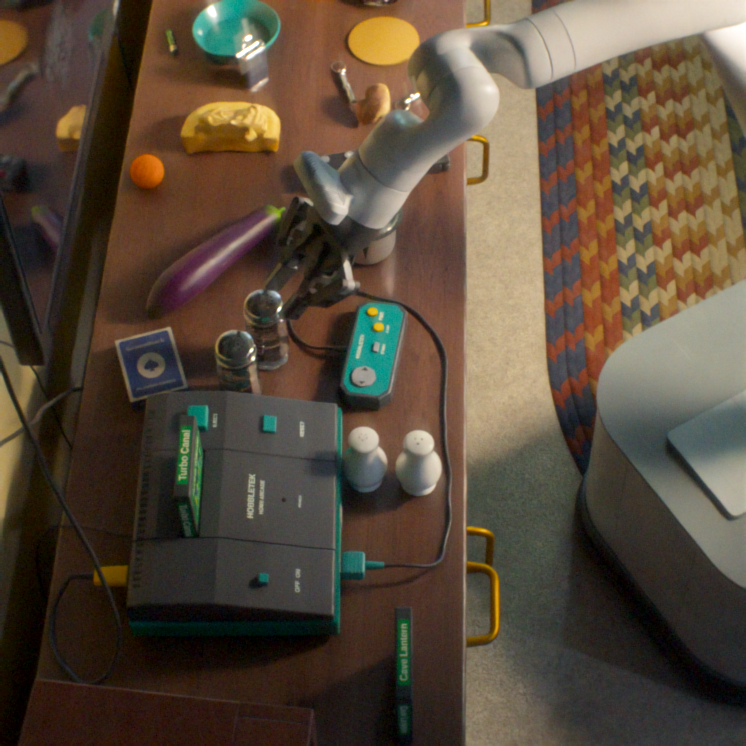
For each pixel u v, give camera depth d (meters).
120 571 1.703
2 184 1.301
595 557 2.340
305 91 2.161
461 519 1.761
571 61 1.620
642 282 2.669
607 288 2.662
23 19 1.353
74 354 2.148
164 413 1.767
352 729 1.618
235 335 1.794
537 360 2.585
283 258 1.777
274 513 1.703
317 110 2.139
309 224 1.738
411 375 1.877
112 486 1.798
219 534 1.674
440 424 1.836
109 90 2.342
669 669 2.258
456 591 1.709
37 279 1.423
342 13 2.252
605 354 2.585
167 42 2.227
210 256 1.934
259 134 2.069
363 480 1.755
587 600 2.328
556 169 2.828
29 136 1.385
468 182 2.441
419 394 1.861
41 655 1.676
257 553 1.670
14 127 1.334
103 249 2.324
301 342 1.906
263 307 1.817
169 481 1.714
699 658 2.189
